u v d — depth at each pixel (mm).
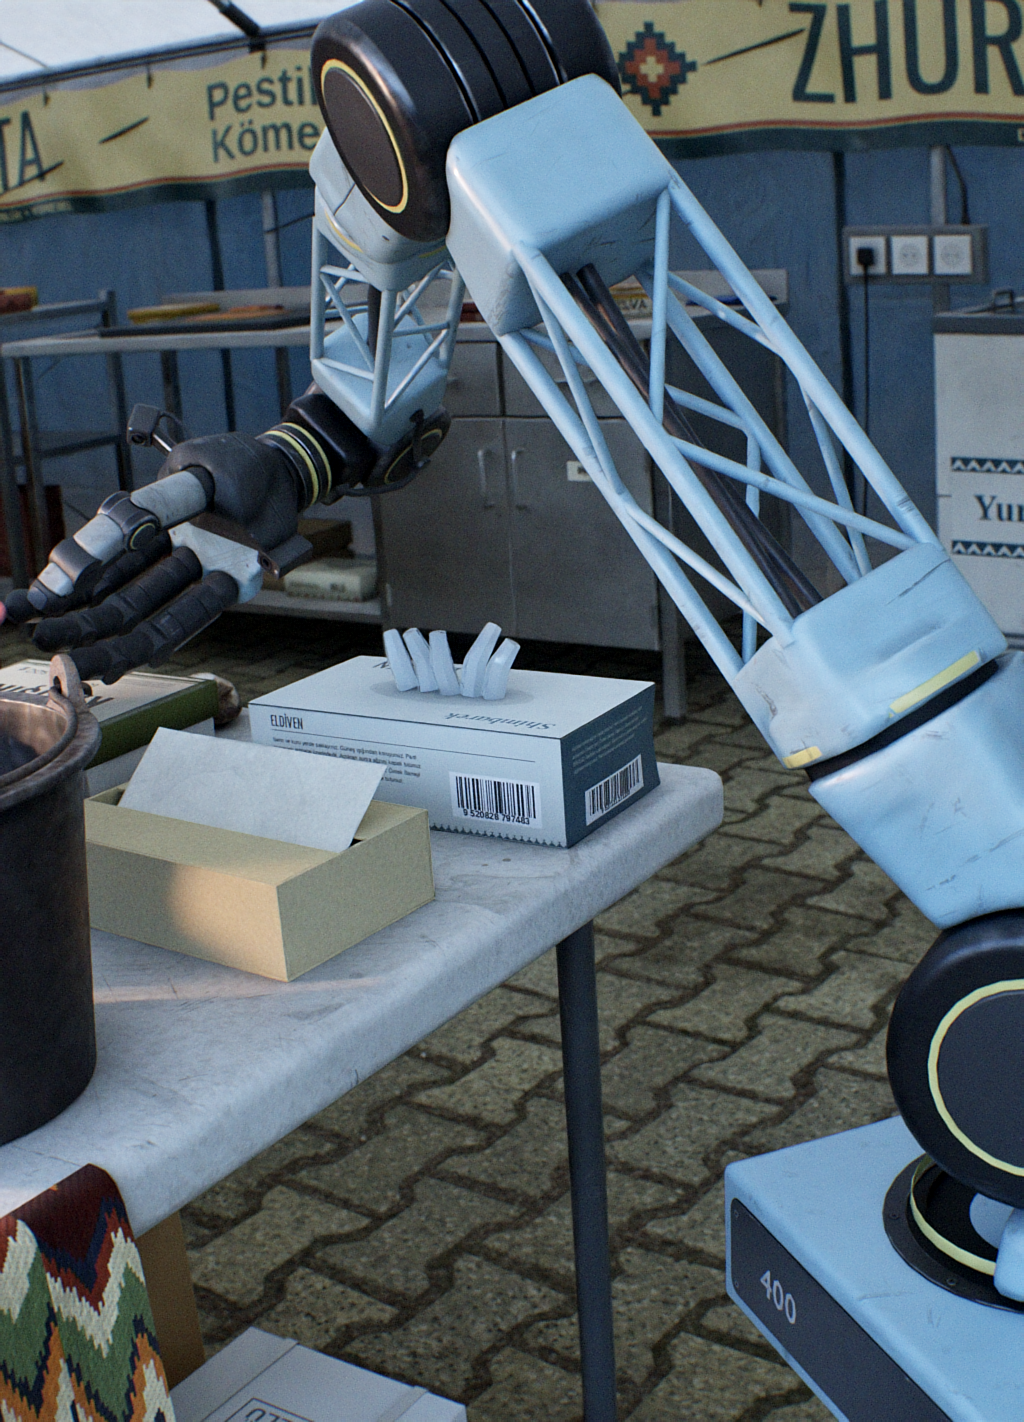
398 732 1008
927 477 4164
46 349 4370
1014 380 3109
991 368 3126
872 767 693
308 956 832
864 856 2919
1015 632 3243
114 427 5152
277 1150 2101
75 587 1044
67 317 5581
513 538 3769
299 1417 1174
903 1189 796
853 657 693
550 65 742
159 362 5410
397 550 3947
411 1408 1179
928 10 3715
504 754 974
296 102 4712
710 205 4279
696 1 4011
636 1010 2420
